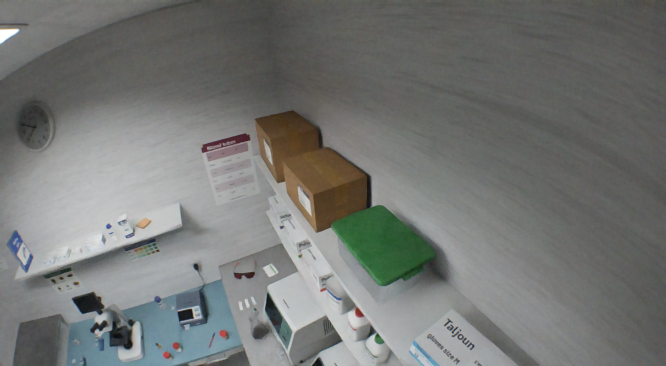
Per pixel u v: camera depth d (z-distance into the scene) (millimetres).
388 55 633
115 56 1005
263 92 1499
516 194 428
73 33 726
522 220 426
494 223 492
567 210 333
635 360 169
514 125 396
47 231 1099
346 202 870
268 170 1240
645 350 154
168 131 1326
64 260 1063
